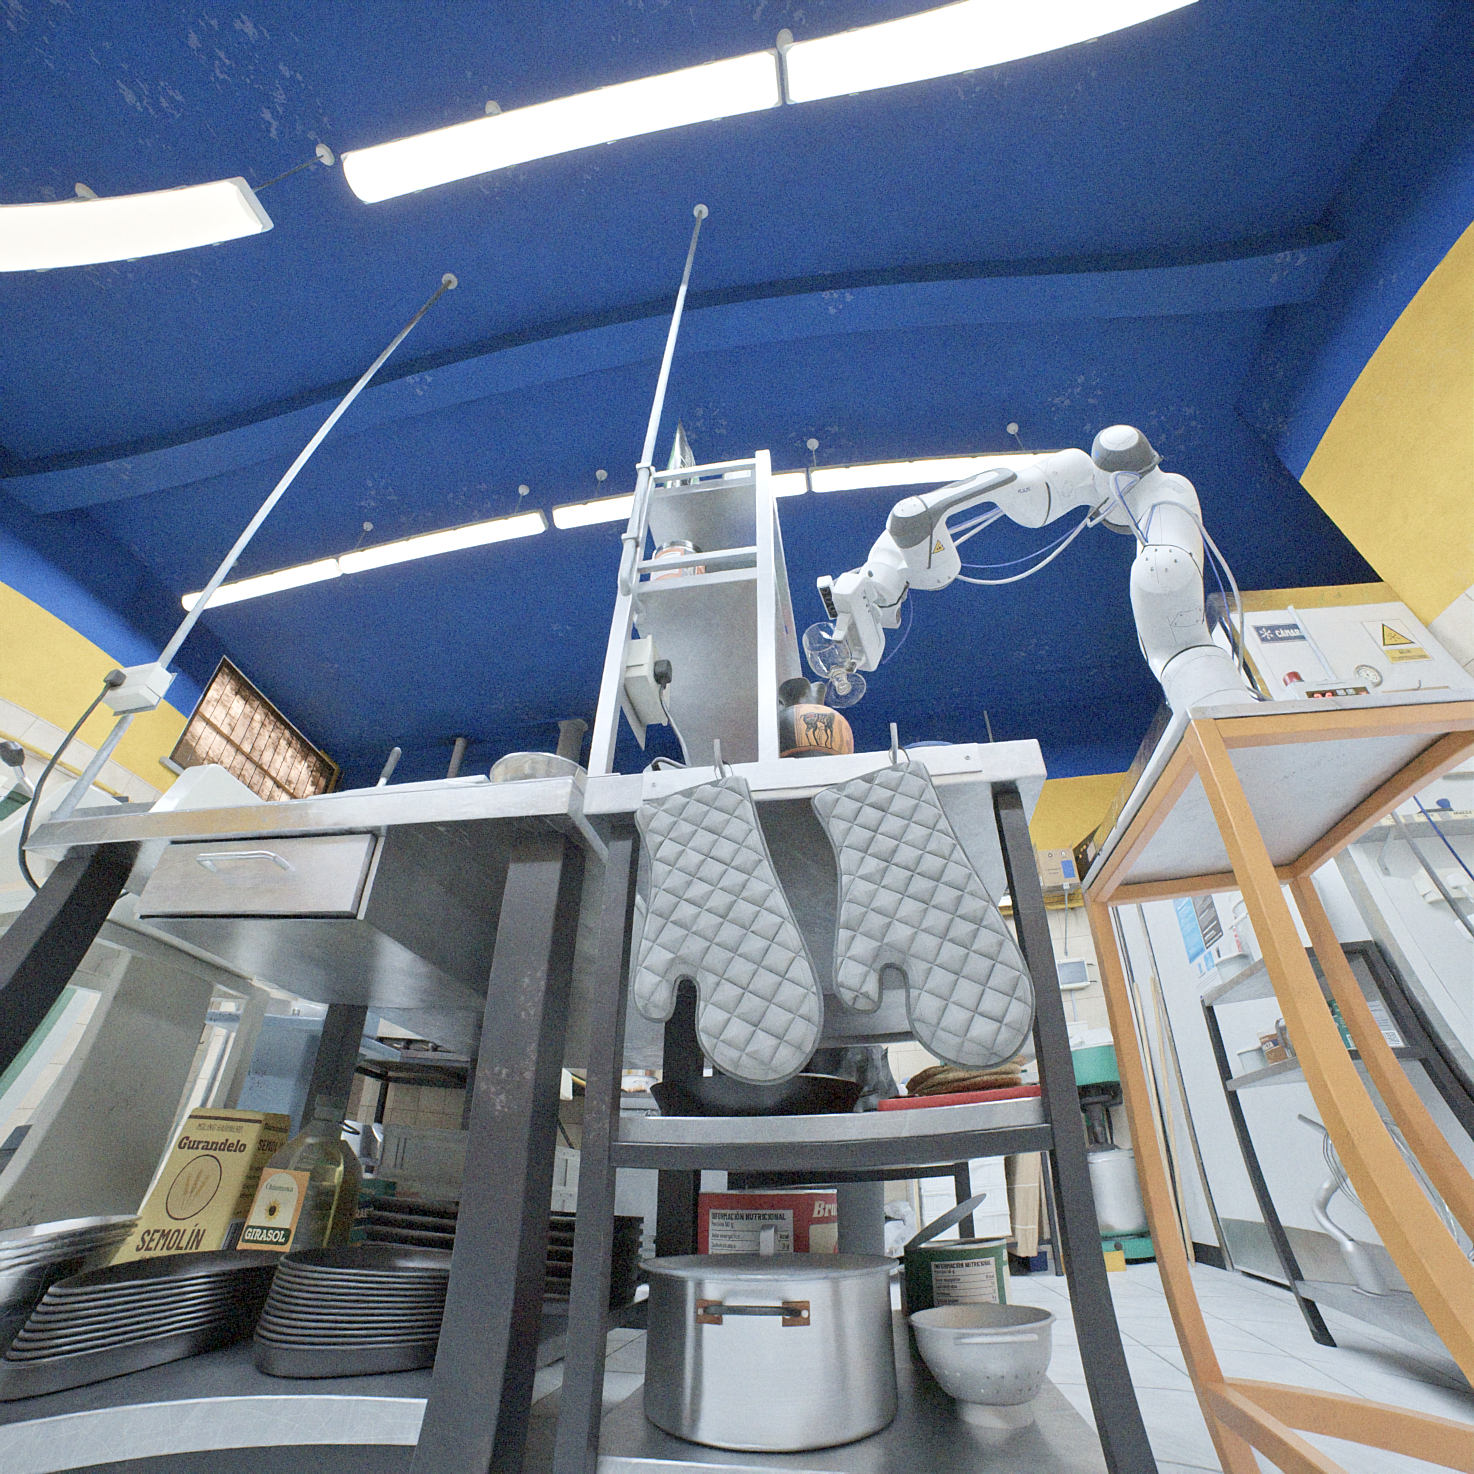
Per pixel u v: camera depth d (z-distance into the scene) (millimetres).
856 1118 687
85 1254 832
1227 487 3449
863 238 2548
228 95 2144
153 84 2145
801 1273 635
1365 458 2299
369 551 3461
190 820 996
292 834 960
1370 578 3924
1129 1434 478
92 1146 1161
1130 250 2509
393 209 2395
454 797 932
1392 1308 1390
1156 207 2377
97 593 3544
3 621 3114
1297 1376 1312
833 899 1102
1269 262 2346
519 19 1982
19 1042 941
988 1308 733
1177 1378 1255
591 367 2832
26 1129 1214
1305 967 482
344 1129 1139
